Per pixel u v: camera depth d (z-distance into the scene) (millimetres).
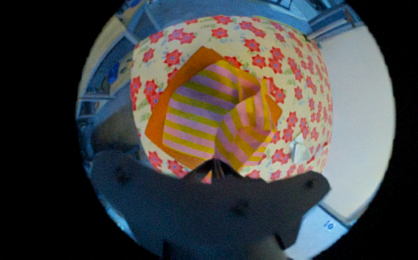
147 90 194
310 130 367
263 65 272
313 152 406
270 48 272
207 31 214
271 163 324
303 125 346
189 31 199
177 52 204
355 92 210
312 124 367
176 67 212
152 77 194
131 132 820
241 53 251
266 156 312
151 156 215
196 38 211
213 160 81
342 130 365
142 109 196
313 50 341
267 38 265
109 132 589
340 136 384
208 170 80
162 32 168
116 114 671
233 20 226
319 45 329
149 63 181
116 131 683
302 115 338
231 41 239
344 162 311
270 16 1124
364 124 160
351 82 222
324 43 293
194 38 209
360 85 153
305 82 328
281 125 312
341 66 256
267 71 278
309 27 1473
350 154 266
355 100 223
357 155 193
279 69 288
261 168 315
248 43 252
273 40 271
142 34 585
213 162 78
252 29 247
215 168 61
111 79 368
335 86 368
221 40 231
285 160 342
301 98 327
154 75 195
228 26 227
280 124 311
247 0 941
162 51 188
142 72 178
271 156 318
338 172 350
